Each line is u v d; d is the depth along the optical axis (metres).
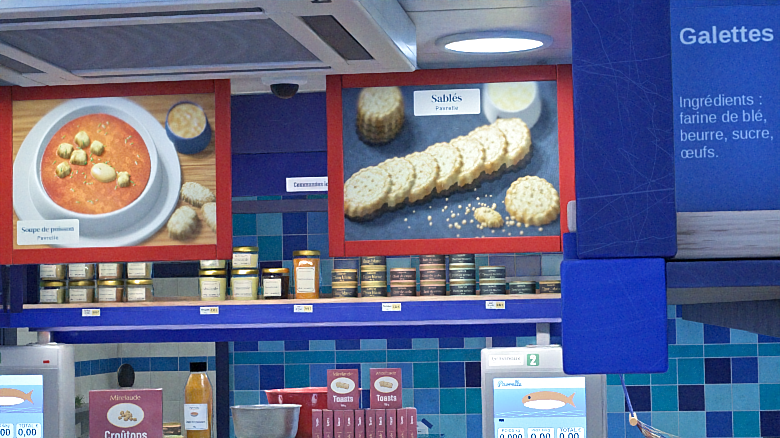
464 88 4.418
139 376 11.487
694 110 0.745
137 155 4.528
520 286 4.882
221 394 7.062
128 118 4.537
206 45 3.428
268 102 4.947
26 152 4.570
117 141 4.537
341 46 3.463
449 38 3.989
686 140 0.745
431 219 4.412
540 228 4.372
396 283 4.934
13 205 4.567
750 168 0.740
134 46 3.422
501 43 4.034
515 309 4.833
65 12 2.992
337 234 4.433
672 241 0.637
